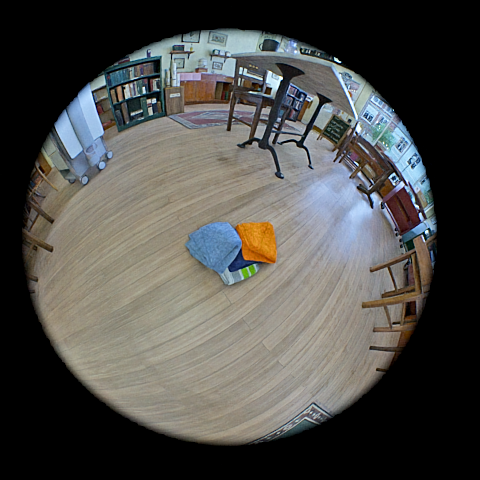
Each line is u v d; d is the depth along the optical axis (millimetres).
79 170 409
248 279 445
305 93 1447
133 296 347
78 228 389
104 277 343
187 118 1171
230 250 405
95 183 536
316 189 787
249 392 235
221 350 320
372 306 352
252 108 2302
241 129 1105
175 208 528
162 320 336
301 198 693
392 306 432
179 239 471
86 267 331
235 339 344
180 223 501
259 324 377
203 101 1929
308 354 321
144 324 313
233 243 402
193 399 195
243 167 729
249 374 280
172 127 986
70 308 214
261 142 674
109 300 312
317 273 492
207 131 964
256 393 233
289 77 240
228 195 601
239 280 411
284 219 591
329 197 786
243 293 421
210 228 478
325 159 1252
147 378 206
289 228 572
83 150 334
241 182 658
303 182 785
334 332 366
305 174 853
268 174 738
